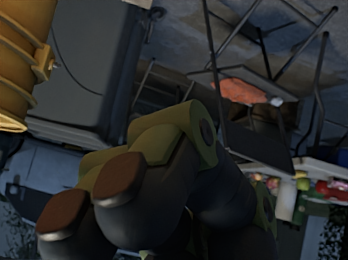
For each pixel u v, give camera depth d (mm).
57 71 1894
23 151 6694
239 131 1780
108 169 70
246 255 102
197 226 115
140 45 2337
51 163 6745
